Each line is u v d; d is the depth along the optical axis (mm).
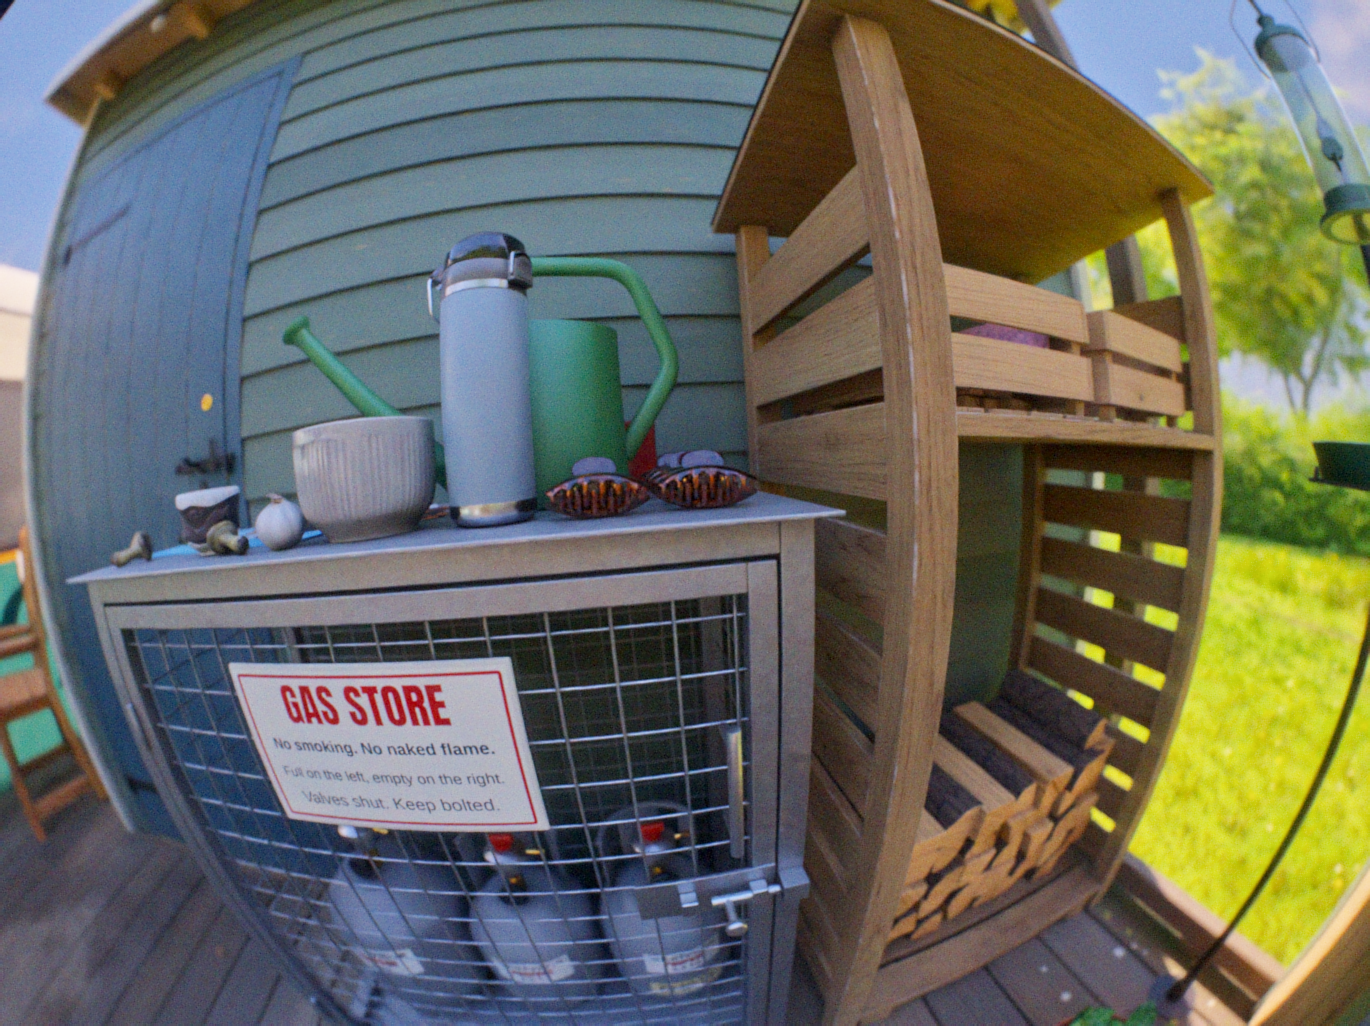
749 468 833
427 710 345
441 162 639
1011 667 967
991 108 372
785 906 450
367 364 678
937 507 356
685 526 336
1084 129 354
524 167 671
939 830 567
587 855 889
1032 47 260
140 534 296
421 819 357
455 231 670
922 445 345
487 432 360
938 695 386
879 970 581
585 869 900
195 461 605
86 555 540
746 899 413
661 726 876
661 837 632
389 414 455
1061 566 843
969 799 616
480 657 789
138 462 568
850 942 463
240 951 469
